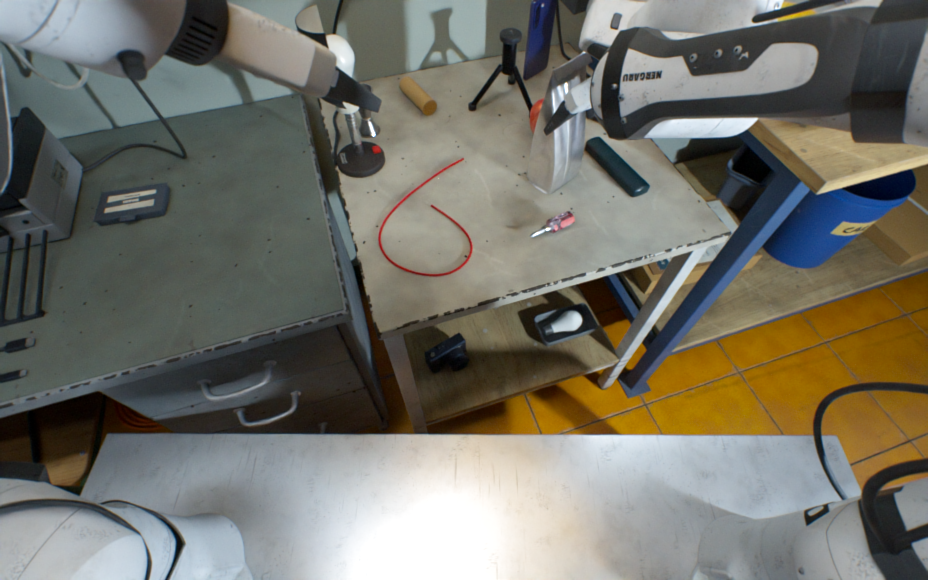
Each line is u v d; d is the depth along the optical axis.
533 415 1.366
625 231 0.777
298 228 0.784
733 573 0.587
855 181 0.653
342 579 0.658
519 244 0.762
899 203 1.111
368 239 0.770
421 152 0.891
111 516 0.390
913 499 0.353
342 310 0.695
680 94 0.371
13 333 0.674
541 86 1.011
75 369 0.641
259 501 0.716
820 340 1.496
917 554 0.329
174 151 0.896
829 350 1.476
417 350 1.240
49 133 0.792
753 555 0.567
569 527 0.694
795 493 0.719
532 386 1.182
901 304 1.571
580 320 1.234
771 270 1.346
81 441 0.882
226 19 0.255
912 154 0.658
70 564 0.345
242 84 0.955
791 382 1.416
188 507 0.712
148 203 0.797
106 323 0.682
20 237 0.741
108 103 0.903
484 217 0.796
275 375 0.831
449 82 1.021
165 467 0.745
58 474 0.849
